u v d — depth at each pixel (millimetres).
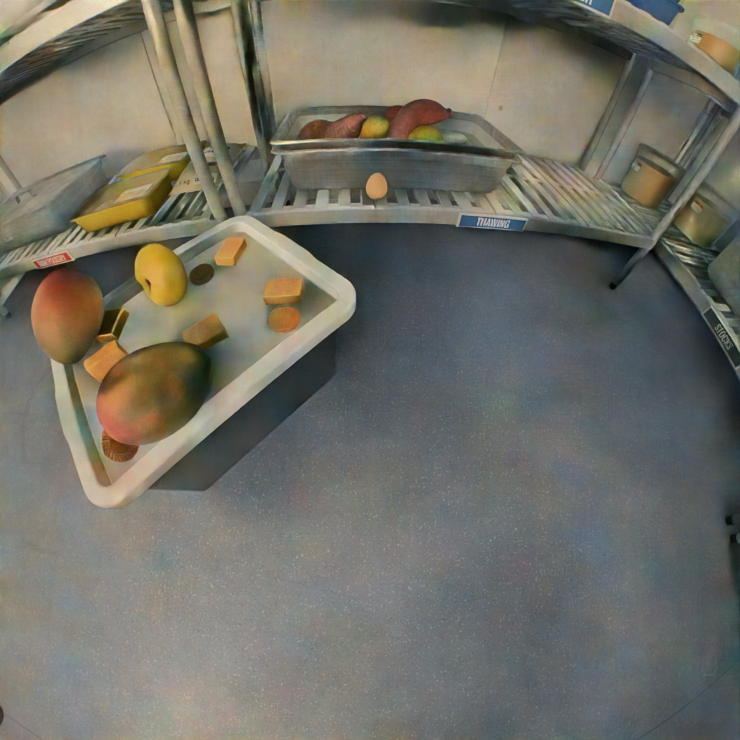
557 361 605
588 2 192
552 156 820
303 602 355
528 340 634
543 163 759
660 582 333
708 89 302
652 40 208
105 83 483
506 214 547
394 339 623
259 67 537
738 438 479
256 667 291
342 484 460
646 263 870
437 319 657
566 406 544
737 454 455
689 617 279
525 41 512
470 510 438
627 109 618
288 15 463
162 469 258
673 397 554
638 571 354
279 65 575
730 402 542
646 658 257
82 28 228
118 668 245
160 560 364
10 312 656
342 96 672
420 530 421
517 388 565
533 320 669
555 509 433
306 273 423
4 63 143
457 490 457
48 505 374
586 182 717
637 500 428
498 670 293
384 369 582
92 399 307
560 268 793
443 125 654
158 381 226
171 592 339
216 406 289
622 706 215
